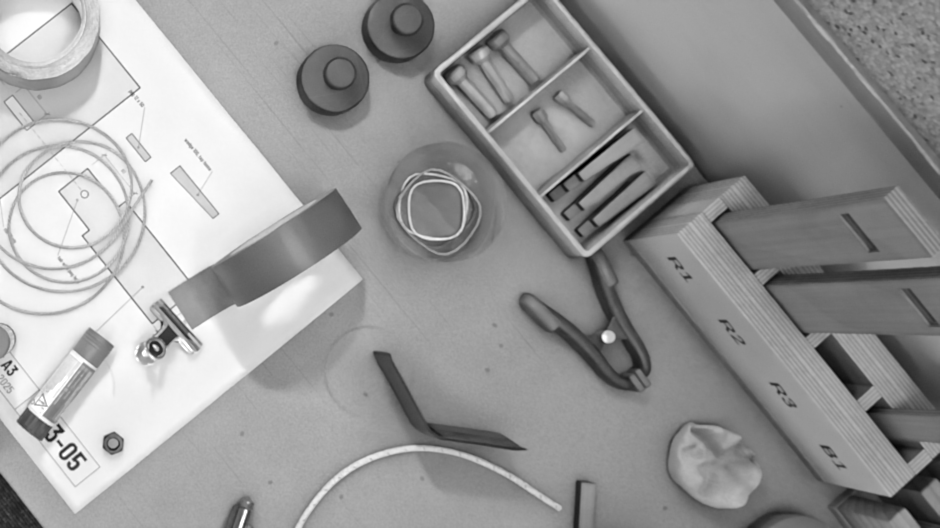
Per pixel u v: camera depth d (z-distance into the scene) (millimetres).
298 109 1045
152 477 1011
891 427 925
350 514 1007
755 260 921
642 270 1029
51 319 1025
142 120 1044
